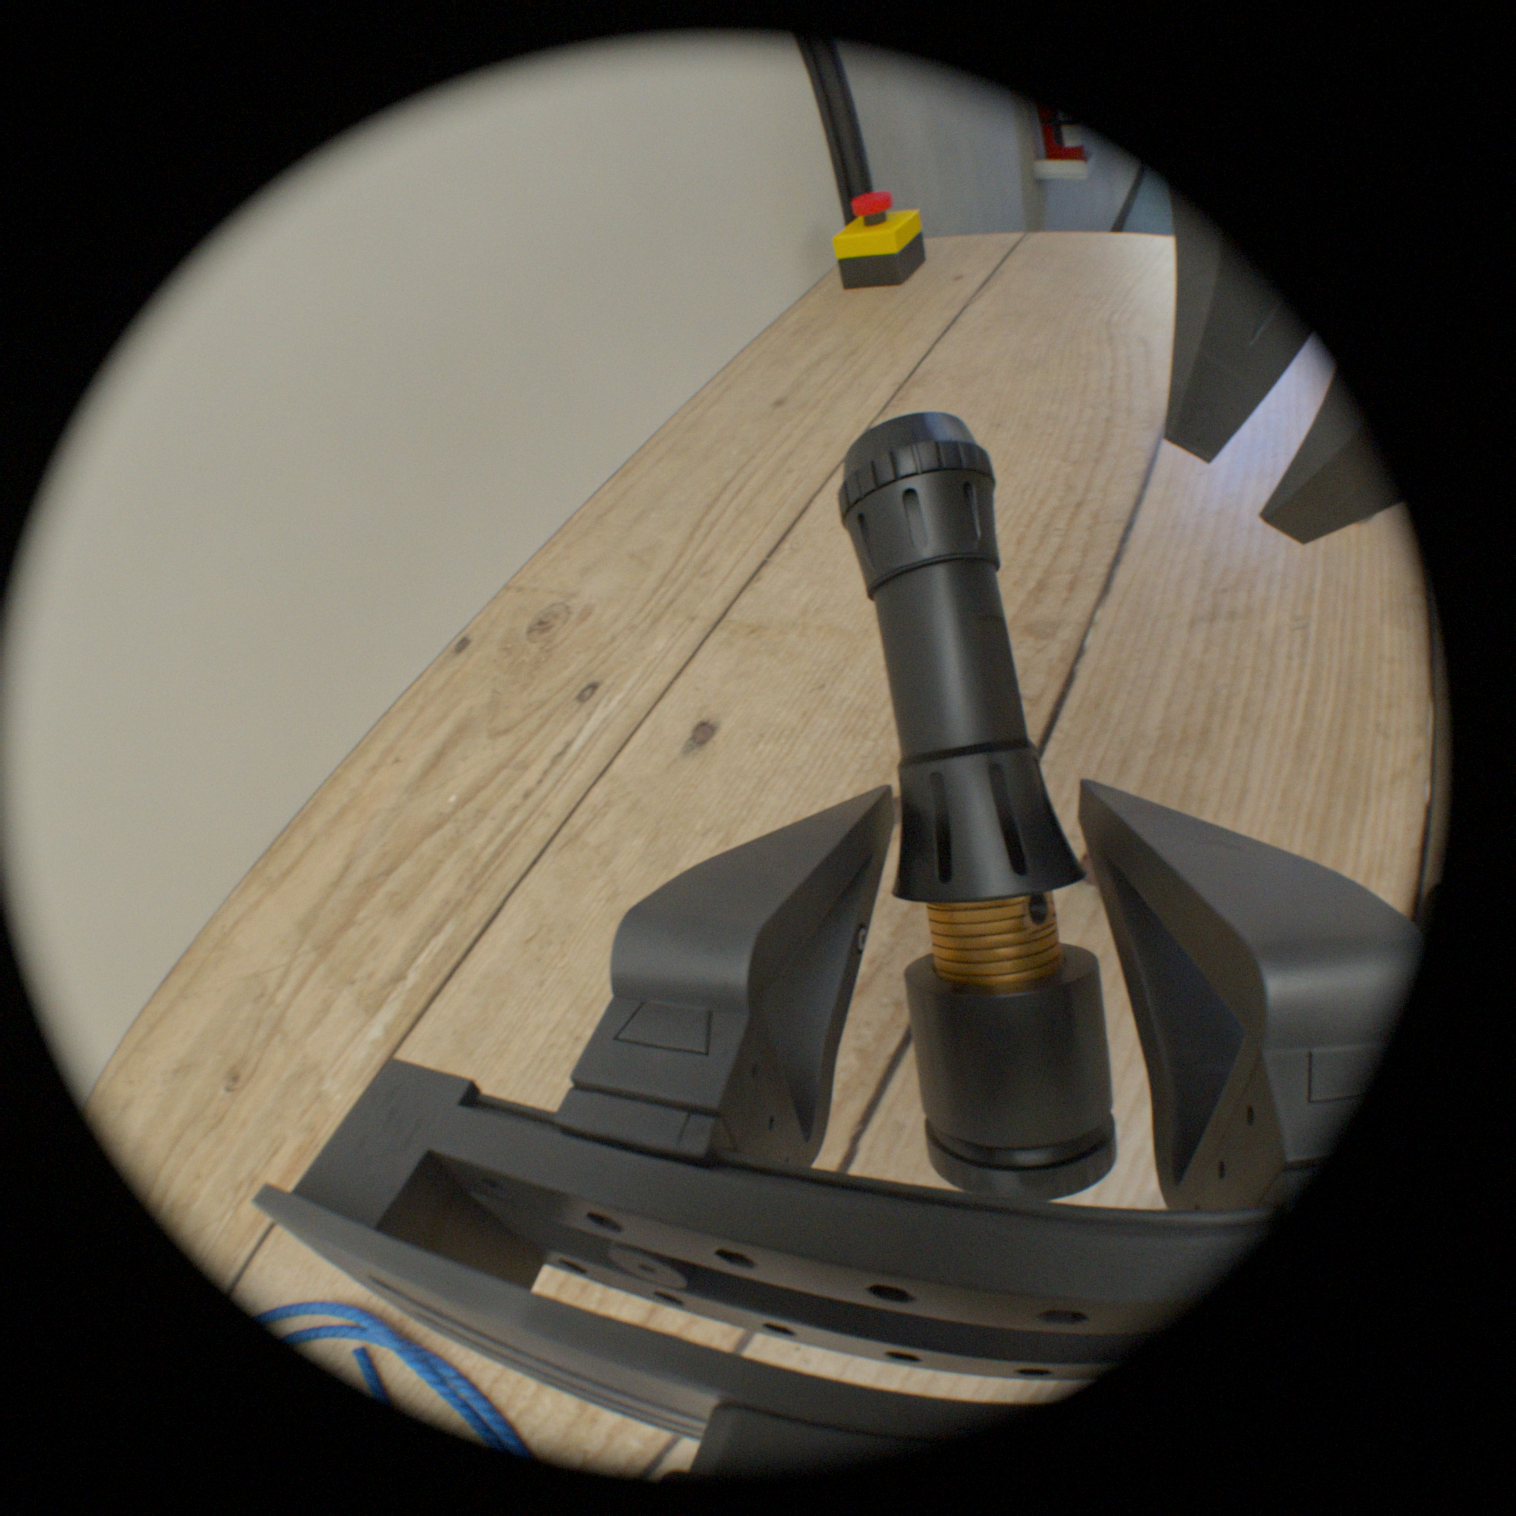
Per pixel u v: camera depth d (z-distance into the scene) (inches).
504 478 17.96
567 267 17.10
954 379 17.97
